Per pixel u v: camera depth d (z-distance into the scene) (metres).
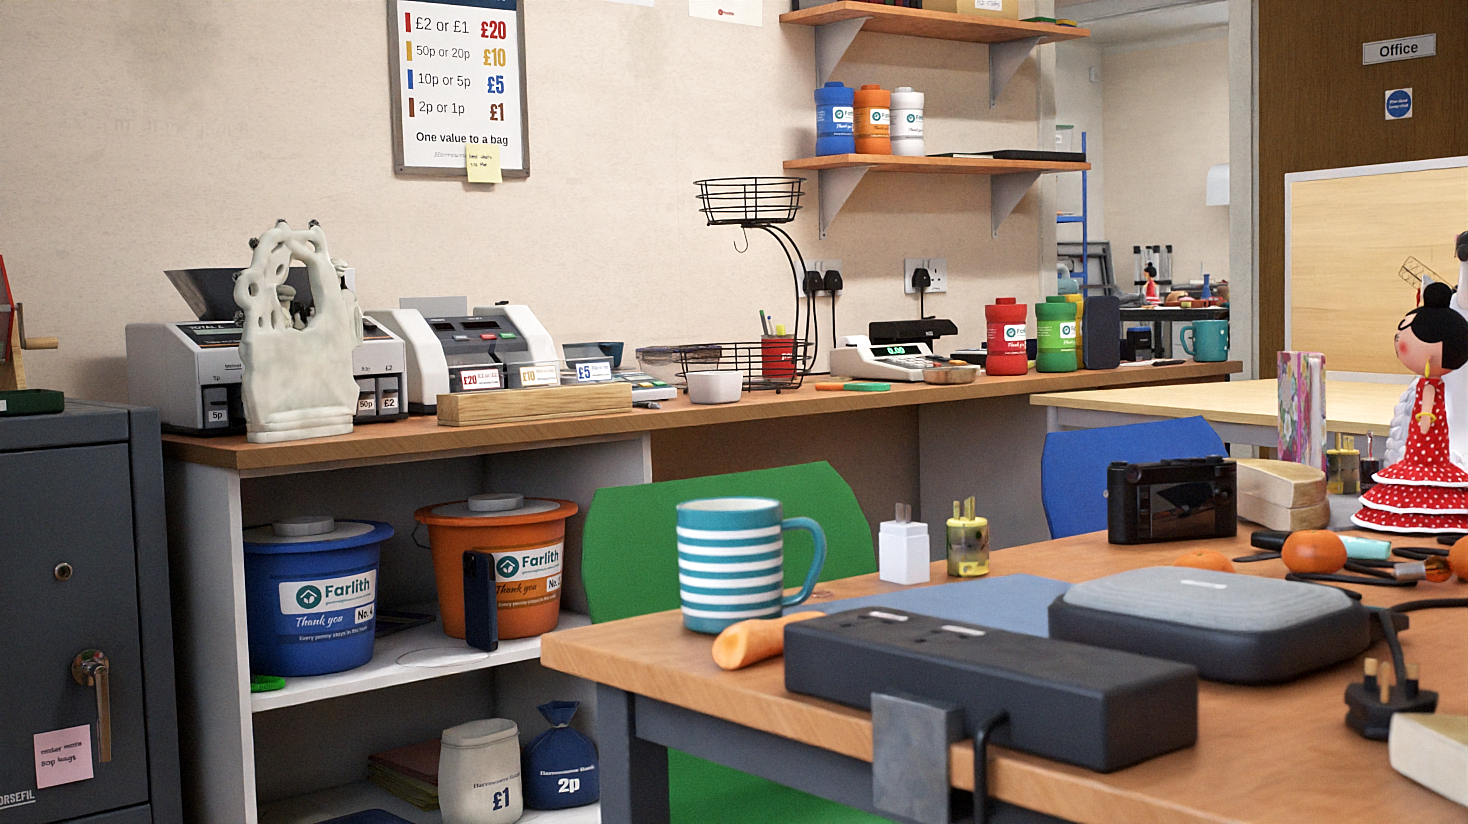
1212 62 10.749
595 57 3.446
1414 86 4.567
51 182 2.763
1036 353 3.995
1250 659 1.041
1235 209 5.115
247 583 2.573
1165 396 3.230
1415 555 1.485
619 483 2.910
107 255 2.827
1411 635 1.186
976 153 4.023
